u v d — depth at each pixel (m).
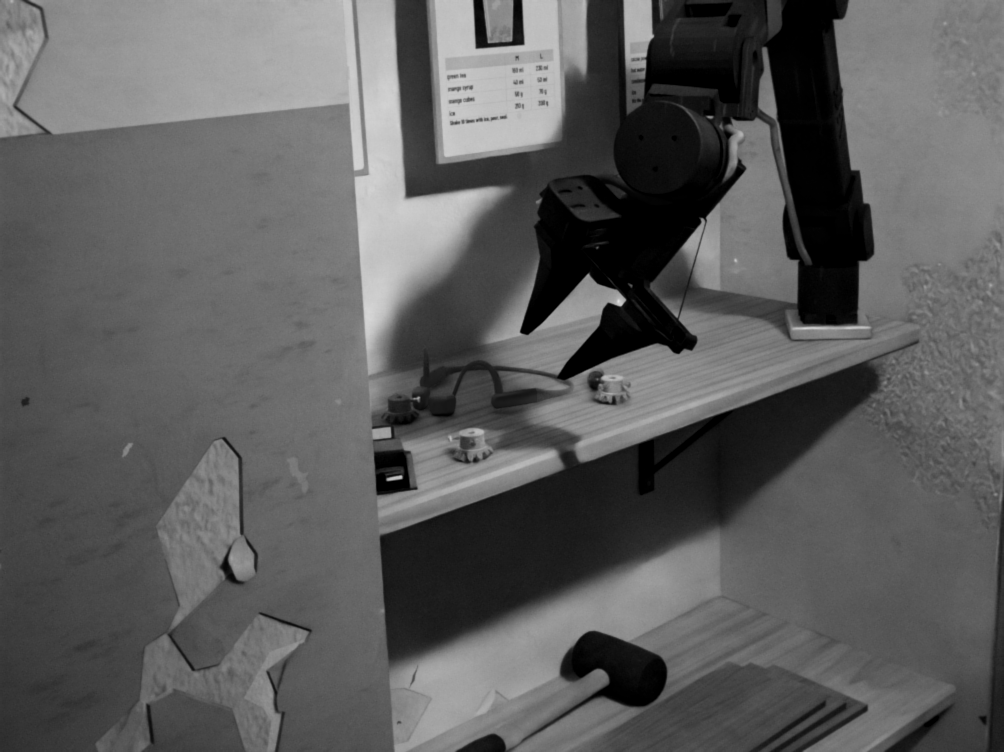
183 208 0.712
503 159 1.362
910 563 1.497
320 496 0.804
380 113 1.251
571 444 1.067
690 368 1.263
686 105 0.902
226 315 0.740
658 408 1.148
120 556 0.721
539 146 1.303
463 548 1.414
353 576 0.831
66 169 0.666
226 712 0.784
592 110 1.434
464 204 1.337
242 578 0.774
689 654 1.581
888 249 1.437
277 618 0.798
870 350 1.326
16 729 0.698
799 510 1.602
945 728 1.505
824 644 1.589
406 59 1.261
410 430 1.121
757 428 1.626
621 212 0.905
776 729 1.369
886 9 1.382
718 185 0.910
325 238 0.776
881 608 1.539
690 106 0.901
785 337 1.357
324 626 0.822
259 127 0.735
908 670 1.521
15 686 0.694
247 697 0.794
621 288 0.974
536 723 1.402
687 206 0.937
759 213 1.559
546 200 0.907
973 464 1.411
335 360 0.795
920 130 1.380
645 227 0.945
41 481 0.685
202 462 0.748
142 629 0.738
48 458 0.685
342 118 0.770
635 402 1.168
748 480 1.654
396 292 1.298
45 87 0.653
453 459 1.046
